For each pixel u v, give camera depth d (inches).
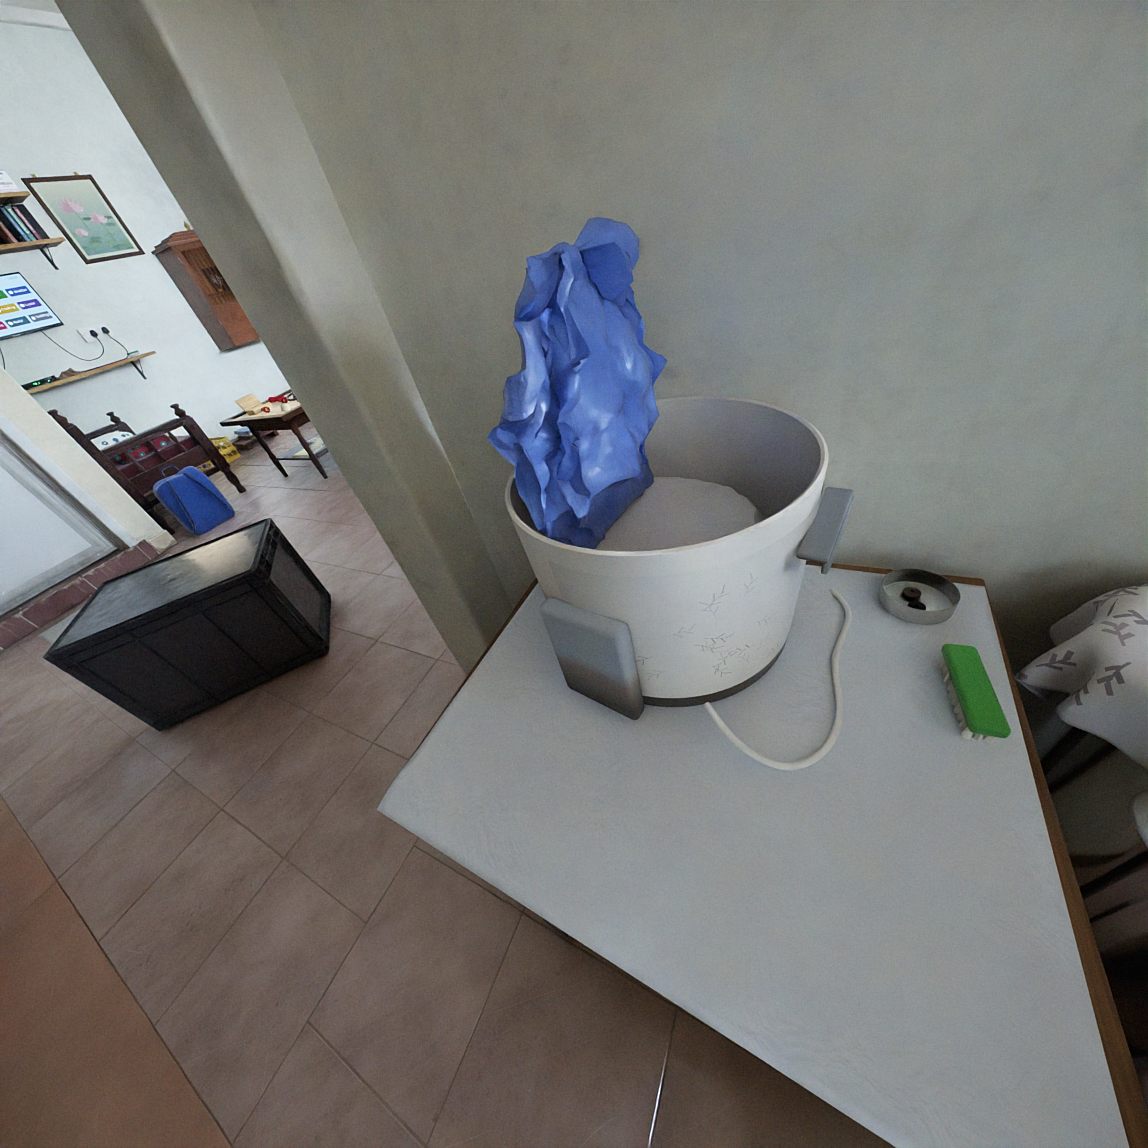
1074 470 15.24
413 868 37.80
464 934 33.33
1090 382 13.67
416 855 38.57
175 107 16.57
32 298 121.97
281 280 19.83
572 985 29.72
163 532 106.64
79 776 55.39
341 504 104.11
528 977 30.56
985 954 10.20
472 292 20.74
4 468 85.87
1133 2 9.58
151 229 143.40
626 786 14.99
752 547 11.47
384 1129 26.68
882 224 13.42
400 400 25.32
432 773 17.03
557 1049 27.59
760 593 12.86
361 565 79.79
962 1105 8.75
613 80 13.96
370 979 32.53
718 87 13.07
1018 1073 8.89
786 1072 9.69
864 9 11.11
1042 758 17.10
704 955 11.29
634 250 13.74
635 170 15.17
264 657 58.97
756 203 14.36
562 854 13.83
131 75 16.50
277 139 18.33
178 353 153.10
